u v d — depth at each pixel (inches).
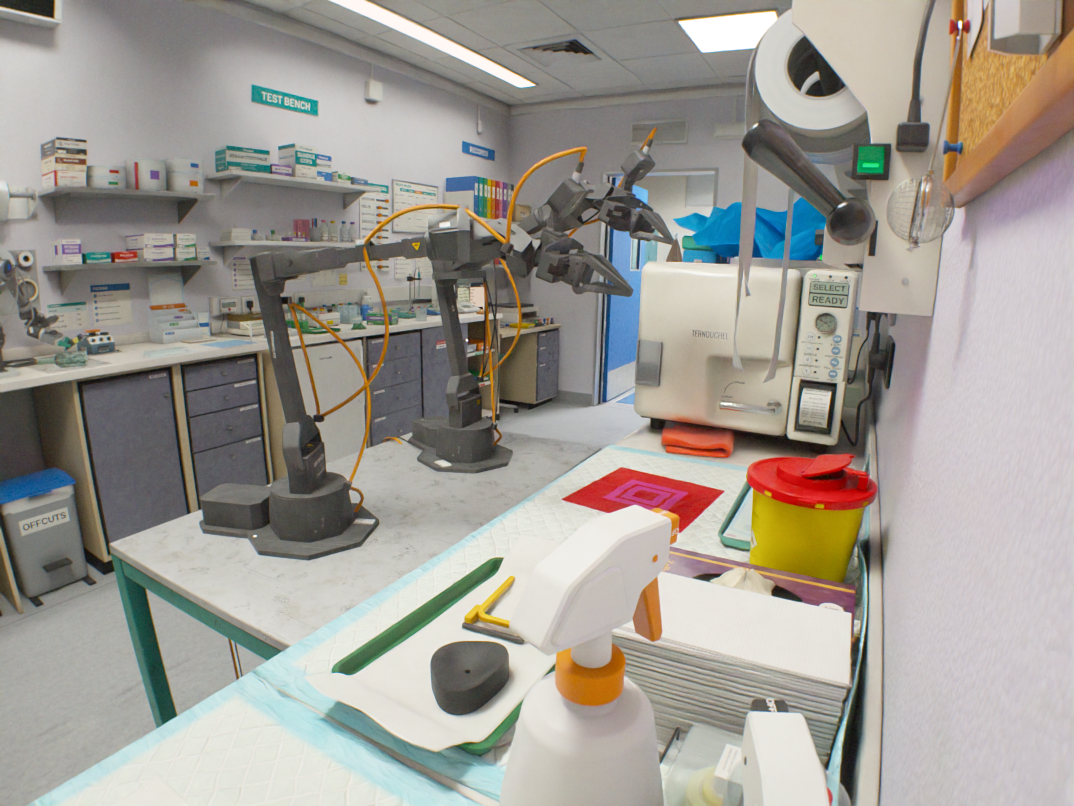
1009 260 10.24
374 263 163.16
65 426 84.88
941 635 11.41
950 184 14.14
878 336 41.38
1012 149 8.24
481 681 19.84
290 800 15.59
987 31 10.98
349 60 143.64
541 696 11.98
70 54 86.72
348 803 15.73
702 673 16.98
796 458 28.16
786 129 27.39
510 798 11.77
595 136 197.63
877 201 20.84
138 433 90.83
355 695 18.92
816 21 20.43
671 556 25.92
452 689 19.36
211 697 19.40
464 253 33.73
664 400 52.59
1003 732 6.54
